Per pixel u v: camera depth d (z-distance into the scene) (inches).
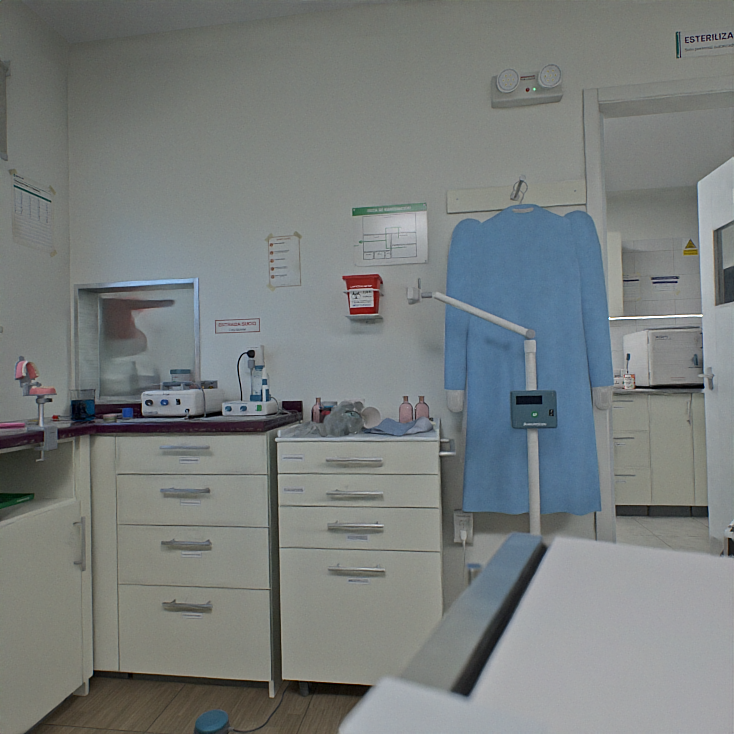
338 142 82.50
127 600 67.92
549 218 70.50
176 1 77.44
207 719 59.21
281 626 62.80
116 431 67.38
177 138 86.54
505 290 71.13
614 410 142.91
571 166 77.24
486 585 16.76
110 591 68.29
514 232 71.09
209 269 85.42
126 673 70.49
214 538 66.27
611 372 69.94
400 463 60.94
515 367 70.72
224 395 84.77
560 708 10.54
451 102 79.96
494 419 71.34
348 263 82.02
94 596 68.62
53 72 86.46
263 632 65.16
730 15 74.29
